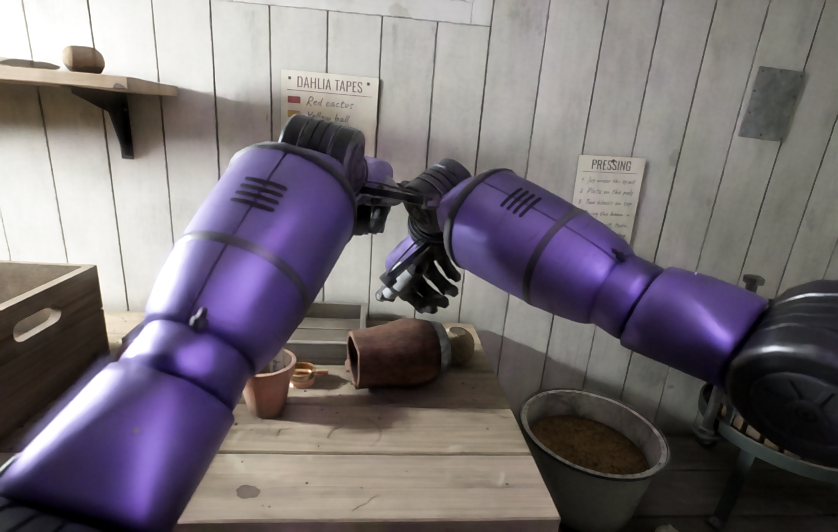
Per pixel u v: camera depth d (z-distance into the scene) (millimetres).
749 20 1011
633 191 1111
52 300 730
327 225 414
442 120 1026
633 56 1016
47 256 1048
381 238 1100
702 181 1120
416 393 846
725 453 1282
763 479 1191
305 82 975
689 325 398
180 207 1038
